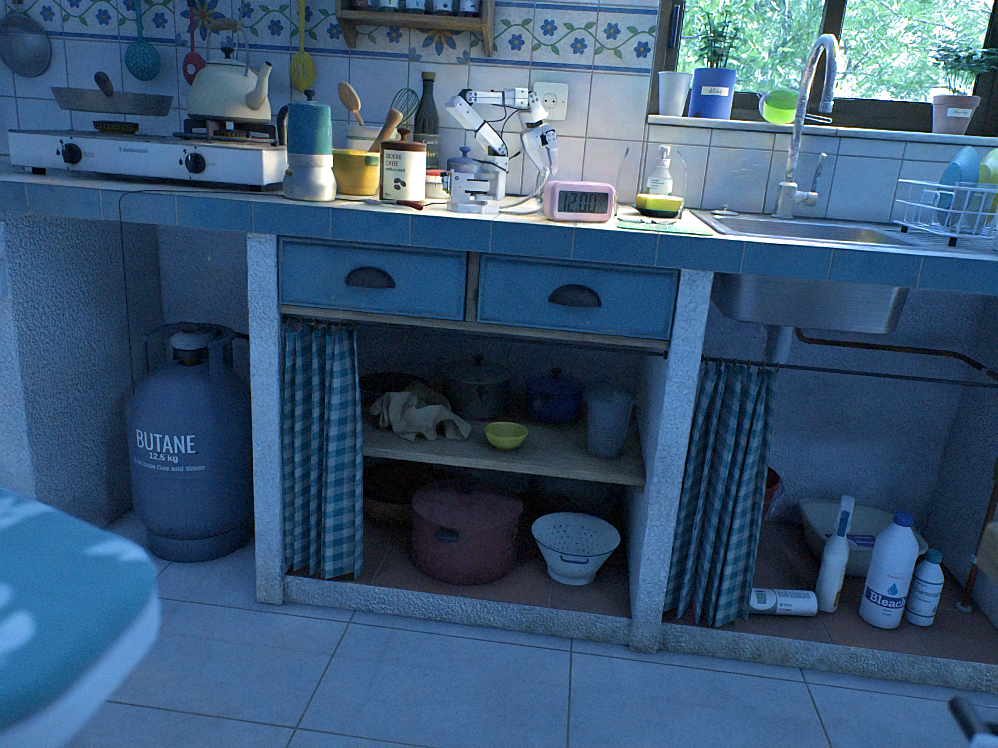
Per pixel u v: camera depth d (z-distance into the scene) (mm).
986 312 1974
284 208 1500
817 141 1929
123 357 2093
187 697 1504
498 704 1542
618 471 1731
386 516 2047
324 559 1733
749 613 1778
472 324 1570
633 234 1438
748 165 1964
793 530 2183
